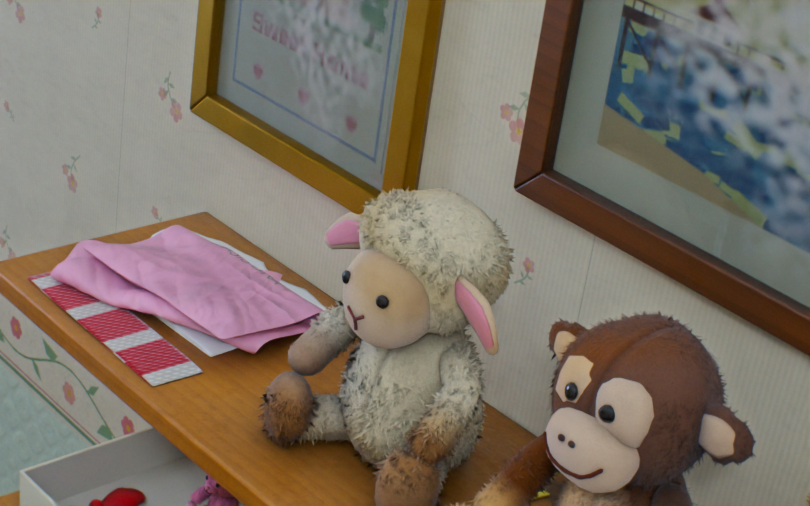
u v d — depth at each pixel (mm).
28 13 1472
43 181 1517
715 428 813
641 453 826
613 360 831
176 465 1361
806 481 911
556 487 1021
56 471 1278
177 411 1044
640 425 815
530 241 1041
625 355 831
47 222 1528
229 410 1054
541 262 1037
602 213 967
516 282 1059
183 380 1079
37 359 1606
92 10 1385
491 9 1022
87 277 1155
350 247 1002
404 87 1077
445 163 1086
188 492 1329
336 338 1014
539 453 903
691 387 820
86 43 1404
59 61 1447
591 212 973
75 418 1571
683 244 930
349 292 947
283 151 1193
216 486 1263
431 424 947
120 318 1138
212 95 1254
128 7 1341
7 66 1525
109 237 1249
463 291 936
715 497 966
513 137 1032
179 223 1286
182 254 1191
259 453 1014
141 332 1124
